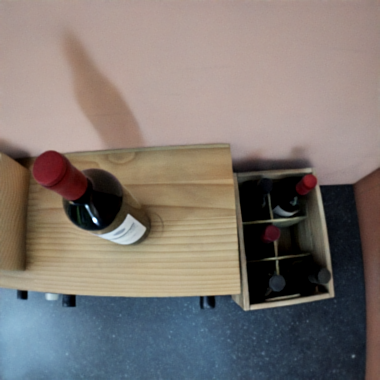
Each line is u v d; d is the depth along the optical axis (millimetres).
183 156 529
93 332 750
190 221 495
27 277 480
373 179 702
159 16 245
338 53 285
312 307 736
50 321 763
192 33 269
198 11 240
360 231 781
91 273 478
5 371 715
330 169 693
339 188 828
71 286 473
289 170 609
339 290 743
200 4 231
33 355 732
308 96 379
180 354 723
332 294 530
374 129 467
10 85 322
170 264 476
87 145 523
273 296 622
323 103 395
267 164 653
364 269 748
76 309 771
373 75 316
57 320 763
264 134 502
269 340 719
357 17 227
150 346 733
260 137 514
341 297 736
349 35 254
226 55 303
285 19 244
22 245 486
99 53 290
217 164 521
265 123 462
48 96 359
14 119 406
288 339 715
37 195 525
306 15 236
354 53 281
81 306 773
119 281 472
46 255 490
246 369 699
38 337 749
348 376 663
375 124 448
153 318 756
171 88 365
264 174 611
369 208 729
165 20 250
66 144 512
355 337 697
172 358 721
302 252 695
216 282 463
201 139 520
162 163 527
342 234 788
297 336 716
